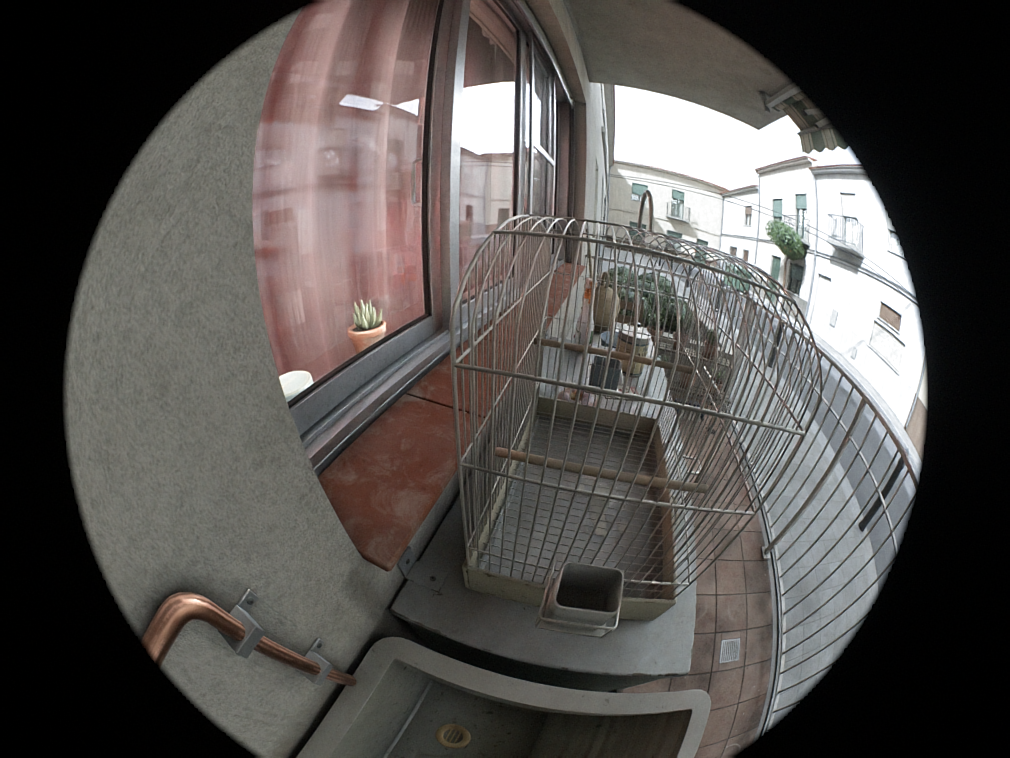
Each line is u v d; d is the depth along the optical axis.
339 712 0.147
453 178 0.489
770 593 0.765
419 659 0.234
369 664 0.217
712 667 0.576
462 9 0.206
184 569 0.070
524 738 0.250
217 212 0.073
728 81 0.533
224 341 0.102
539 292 0.398
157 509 0.062
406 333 0.544
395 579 0.308
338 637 0.201
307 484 0.174
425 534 0.374
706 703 0.130
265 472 0.138
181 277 0.068
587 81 1.213
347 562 0.220
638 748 0.121
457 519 0.414
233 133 0.054
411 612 0.287
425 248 0.543
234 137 0.057
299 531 0.166
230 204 0.078
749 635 0.628
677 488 0.267
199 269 0.076
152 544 0.053
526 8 0.302
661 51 0.579
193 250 0.069
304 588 0.166
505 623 0.282
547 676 0.304
